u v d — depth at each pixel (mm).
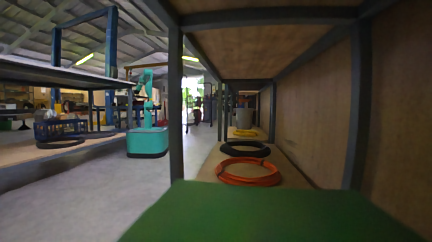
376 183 344
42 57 6762
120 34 7204
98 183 1004
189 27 454
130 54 9806
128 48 9044
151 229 189
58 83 1460
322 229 175
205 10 422
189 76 15032
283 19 390
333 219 190
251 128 2579
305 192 274
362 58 346
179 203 249
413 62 266
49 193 804
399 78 293
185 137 2735
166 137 1807
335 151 554
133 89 13556
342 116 519
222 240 172
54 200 745
